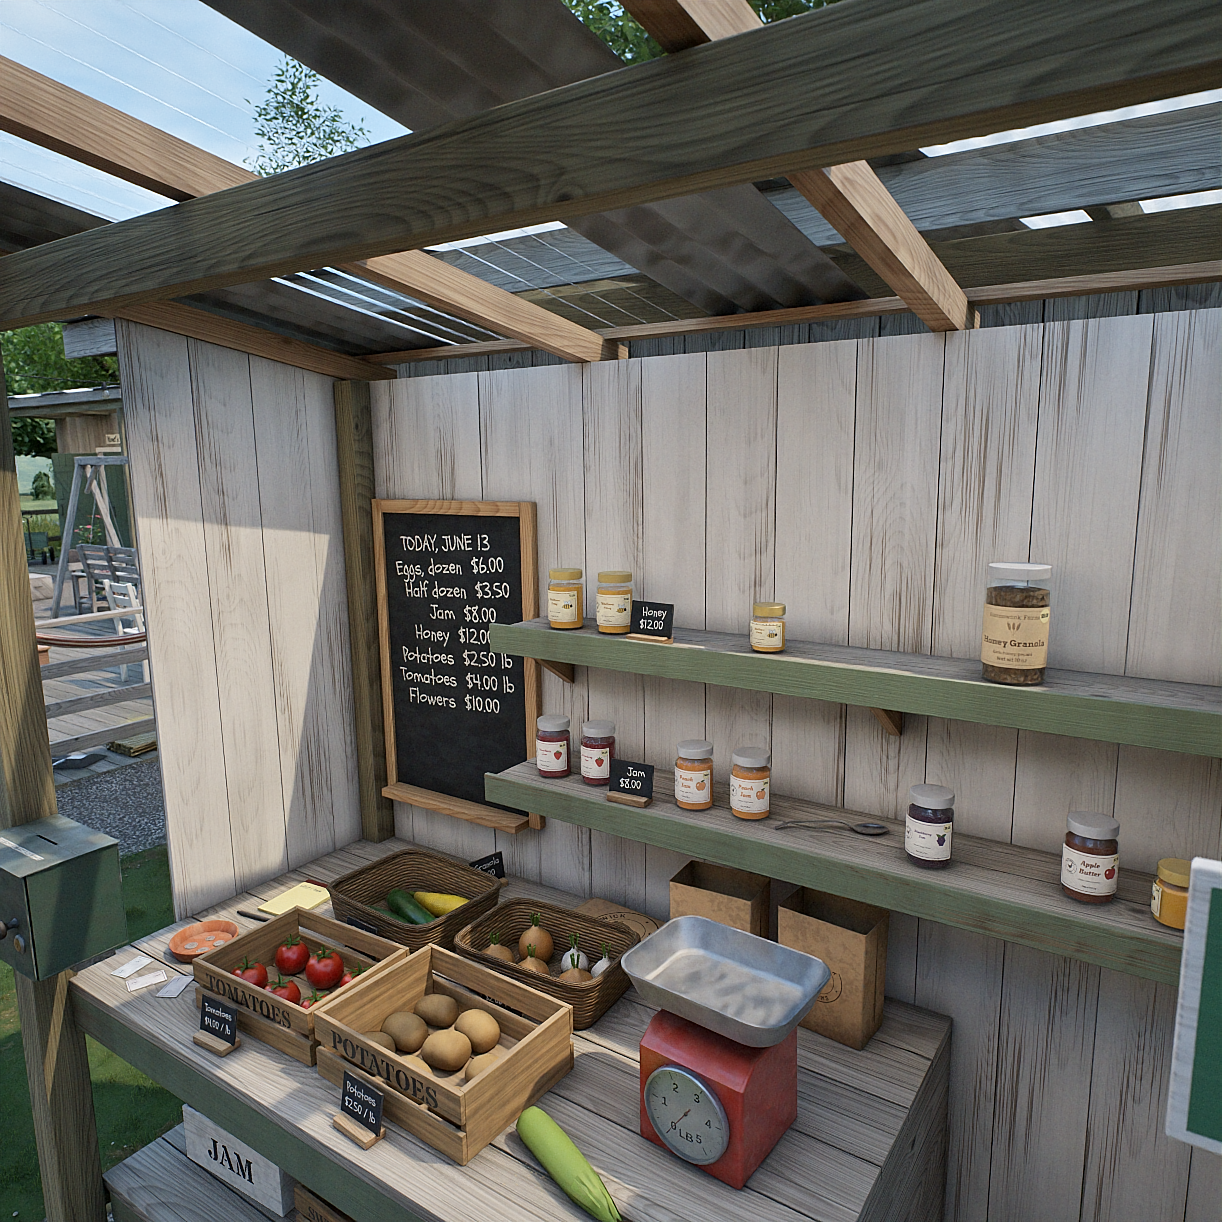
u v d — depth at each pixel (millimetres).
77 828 1599
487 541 1995
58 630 9974
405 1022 1475
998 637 1284
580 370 1804
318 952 1663
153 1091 2645
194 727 1919
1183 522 1266
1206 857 1309
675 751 1808
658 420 1720
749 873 1649
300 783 2158
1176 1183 1396
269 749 2079
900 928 1594
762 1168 1234
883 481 1497
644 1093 1261
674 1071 1218
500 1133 1305
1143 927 1199
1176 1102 531
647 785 1641
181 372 1832
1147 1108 1404
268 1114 1368
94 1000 1660
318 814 2210
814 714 1626
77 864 1492
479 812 2078
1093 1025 1432
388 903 1922
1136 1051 1401
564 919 1759
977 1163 1576
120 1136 2470
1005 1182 1551
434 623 2127
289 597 2089
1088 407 1312
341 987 1509
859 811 1605
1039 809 1431
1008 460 1384
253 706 2035
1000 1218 1566
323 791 2217
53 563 16705
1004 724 1240
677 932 1398
